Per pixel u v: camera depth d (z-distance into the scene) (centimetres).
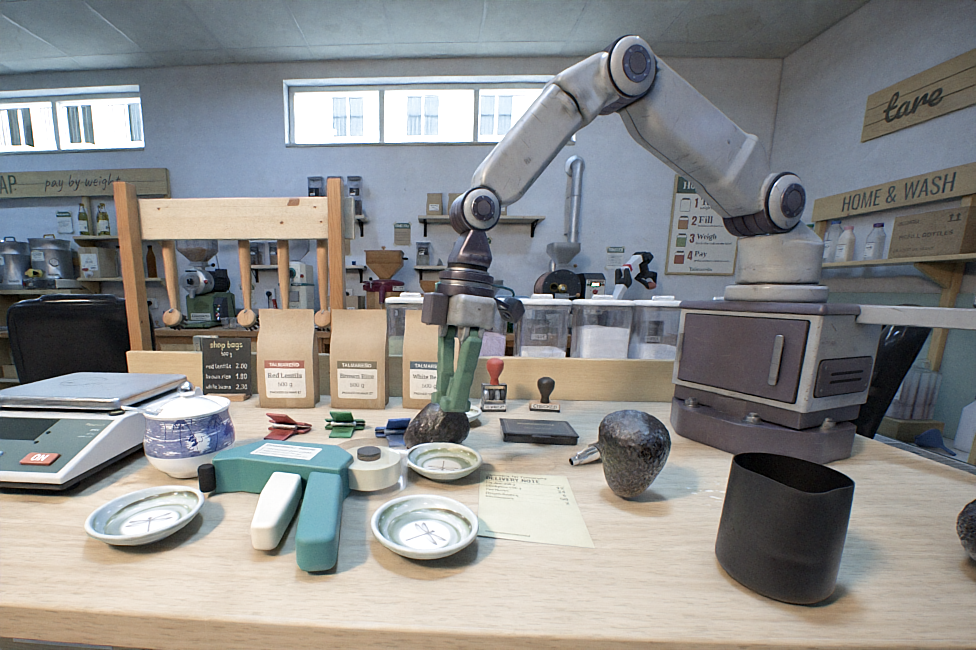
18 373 167.9
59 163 328.7
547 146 46.4
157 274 342.0
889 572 33.5
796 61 278.4
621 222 316.5
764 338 57.4
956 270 185.1
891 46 216.7
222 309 299.1
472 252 46.3
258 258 323.1
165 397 61.8
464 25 262.7
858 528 40.1
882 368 118.9
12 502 43.5
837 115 249.0
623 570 34.1
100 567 33.6
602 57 46.0
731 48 280.0
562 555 36.0
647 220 315.3
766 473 34.9
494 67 300.6
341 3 242.6
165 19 255.5
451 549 33.1
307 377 79.0
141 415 55.1
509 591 31.6
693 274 319.9
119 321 177.3
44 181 324.9
